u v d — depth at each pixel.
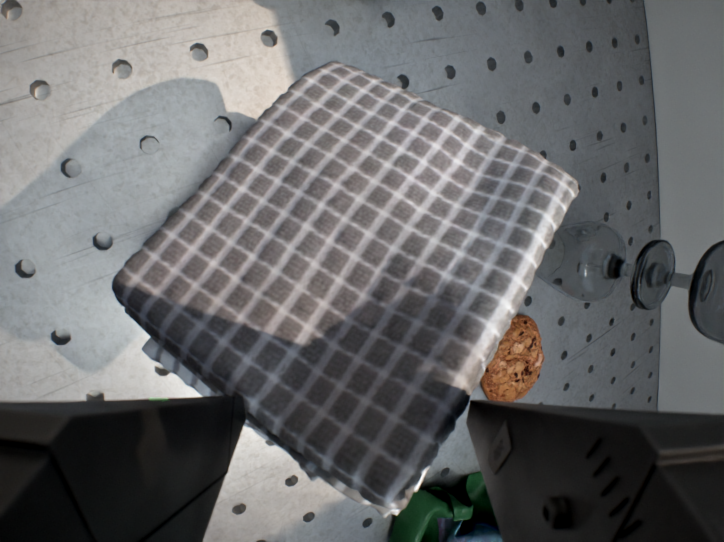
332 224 0.160
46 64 0.221
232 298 0.150
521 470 0.092
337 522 0.385
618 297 0.526
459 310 0.141
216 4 0.257
